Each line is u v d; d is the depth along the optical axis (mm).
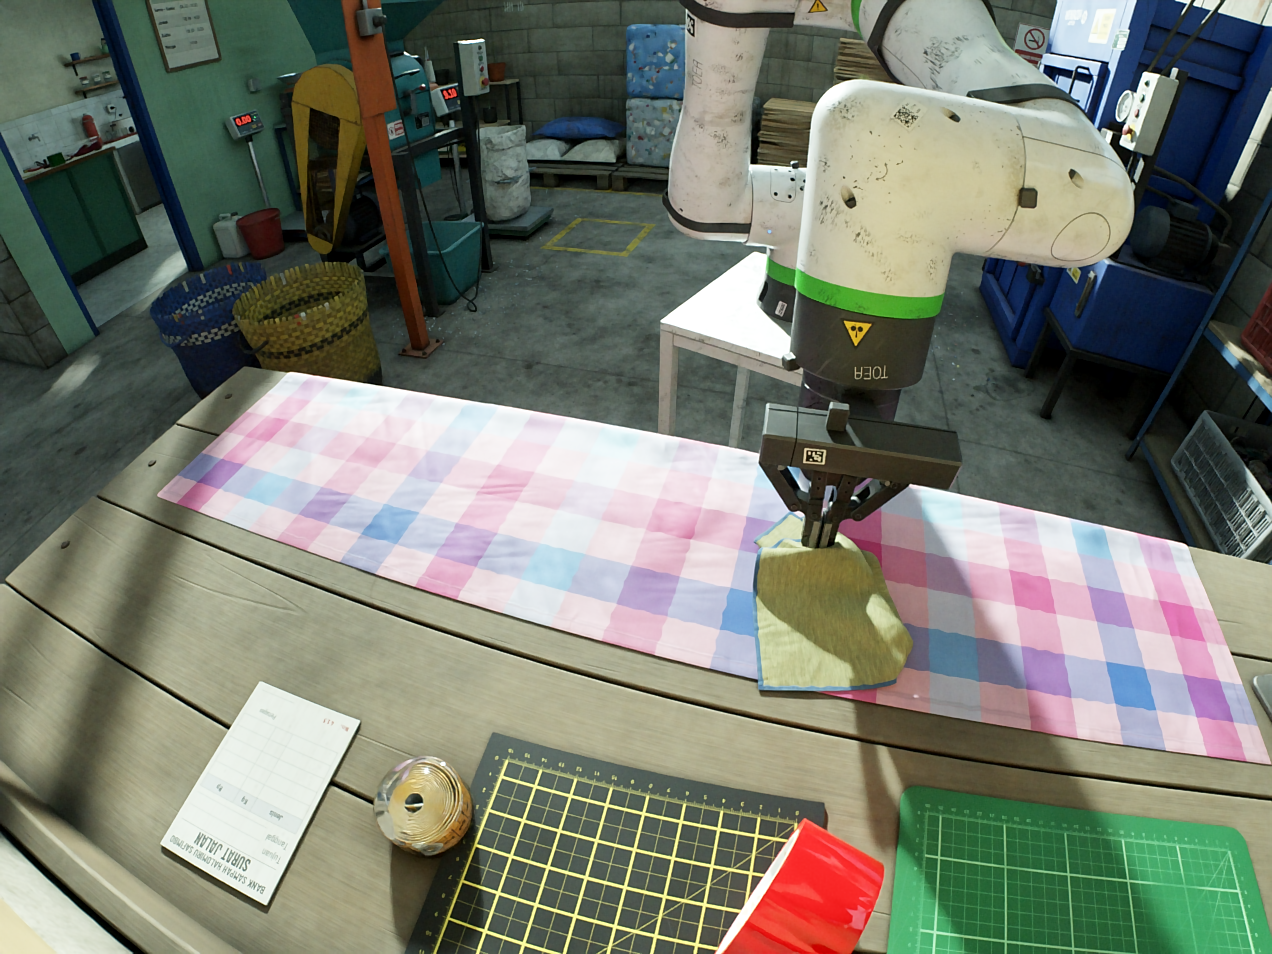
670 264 3121
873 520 562
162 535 538
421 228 2410
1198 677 412
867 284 337
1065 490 1829
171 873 305
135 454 1962
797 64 4041
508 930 304
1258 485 1281
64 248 3339
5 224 2125
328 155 2262
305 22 1842
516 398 2182
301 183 2267
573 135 4440
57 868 242
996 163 289
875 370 367
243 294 1884
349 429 668
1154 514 1738
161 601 475
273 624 466
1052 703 409
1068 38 1902
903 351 360
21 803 270
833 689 430
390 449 640
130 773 353
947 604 486
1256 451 1482
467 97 2440
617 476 607
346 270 2055
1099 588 492
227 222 3387
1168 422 2162
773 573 497
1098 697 409
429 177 2493
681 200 863
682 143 771
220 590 489
